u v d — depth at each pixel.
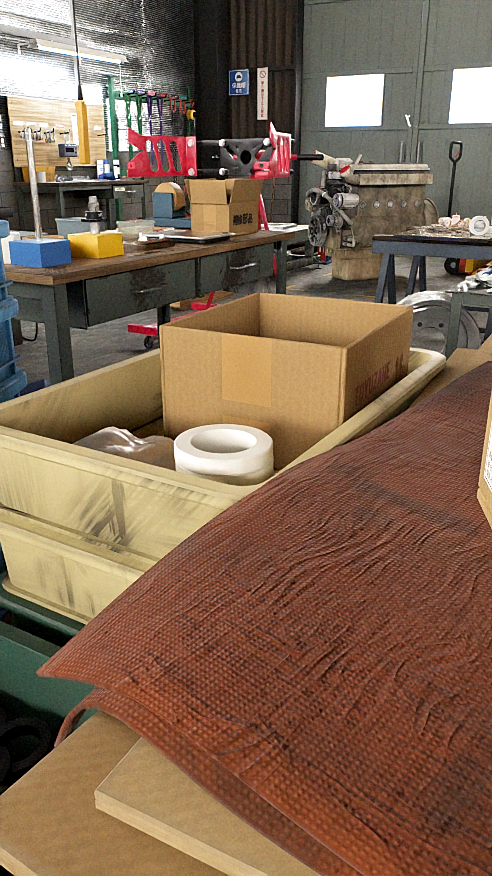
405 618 0.314
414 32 8.292
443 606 0.324
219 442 0.552
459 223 4.750
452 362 0.793
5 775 0.493
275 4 8.880
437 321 3.415
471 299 2.583
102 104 7.967
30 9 6.882
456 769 0.235
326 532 0.383
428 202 6.787
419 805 0.222
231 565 0.354
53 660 0.319
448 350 2.682
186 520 0.487
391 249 4.547
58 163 7.486
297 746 0.243
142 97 8.389
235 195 2.349
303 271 7.340
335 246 6.513
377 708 0.261
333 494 0.426
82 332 4.710
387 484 0.442
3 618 1.005
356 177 6.201
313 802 0.222
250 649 0.290
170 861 0.218
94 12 7.608
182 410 0.676
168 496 0.487
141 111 8.560
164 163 9.132
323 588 0.334
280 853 0.212
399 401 0.633
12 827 0.229
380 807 0.221
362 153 9.041
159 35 8.589
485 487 0.407
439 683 0.275
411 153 8.710
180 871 0.215
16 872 0.220
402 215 6.685
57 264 1.725
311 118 9.225
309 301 0.795
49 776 0.248
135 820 0.228
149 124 8.733
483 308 5.083
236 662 0.282
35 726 0.535
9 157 6.990
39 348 4.305
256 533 0.381
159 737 0.246
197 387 0.659
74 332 4.710
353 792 0.226
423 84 8.423
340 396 0.593
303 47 8.986
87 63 7.656
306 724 0.253
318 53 8.917
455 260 7.087
